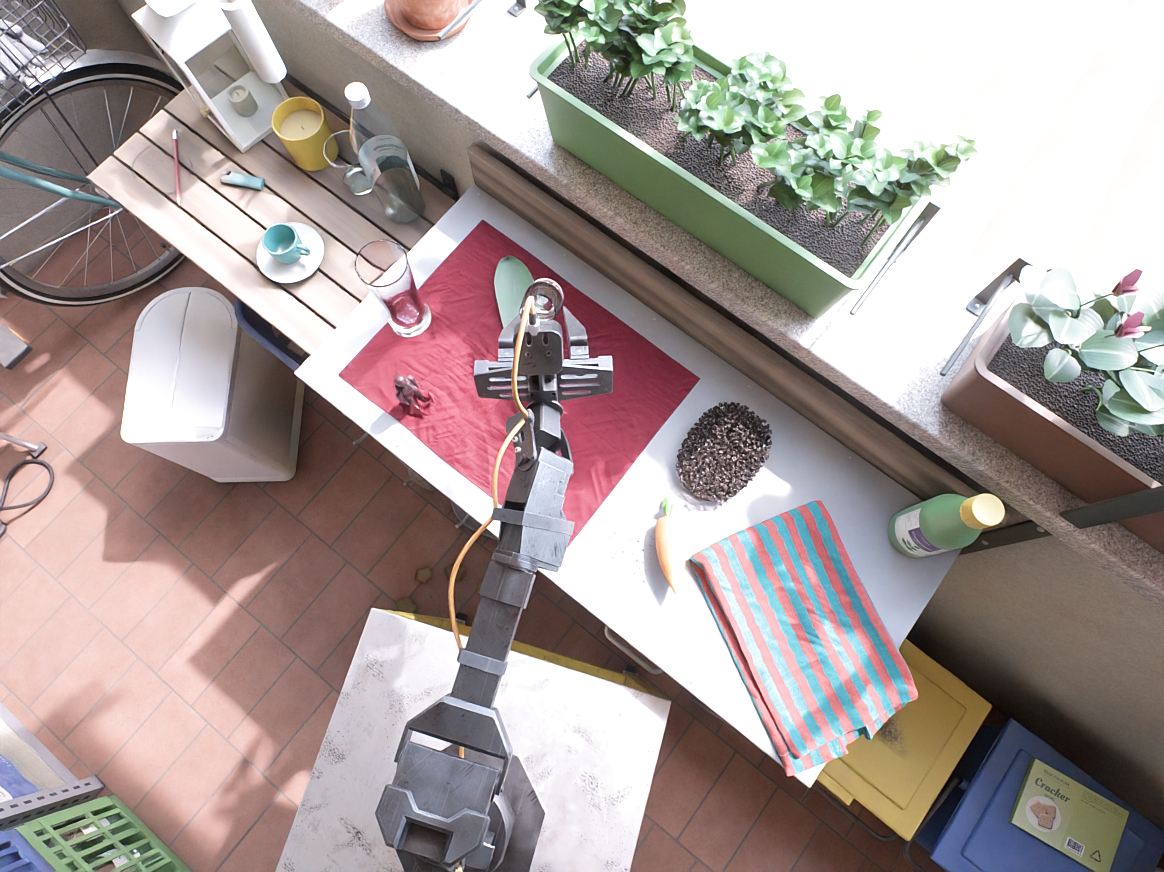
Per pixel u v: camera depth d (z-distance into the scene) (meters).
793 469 1.092
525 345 0.694
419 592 1.870
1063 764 1.422
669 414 1.113
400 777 0.649
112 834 1.708
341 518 1.921
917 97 1.827
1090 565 0.984
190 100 1.395
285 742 1.771
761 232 0.892
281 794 1.740
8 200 1.933
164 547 1.898
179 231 1.320
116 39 1.904
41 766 1.663
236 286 1.291
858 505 1.077
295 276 1.282
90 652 1.826
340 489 1.942
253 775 1.751
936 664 1.472
